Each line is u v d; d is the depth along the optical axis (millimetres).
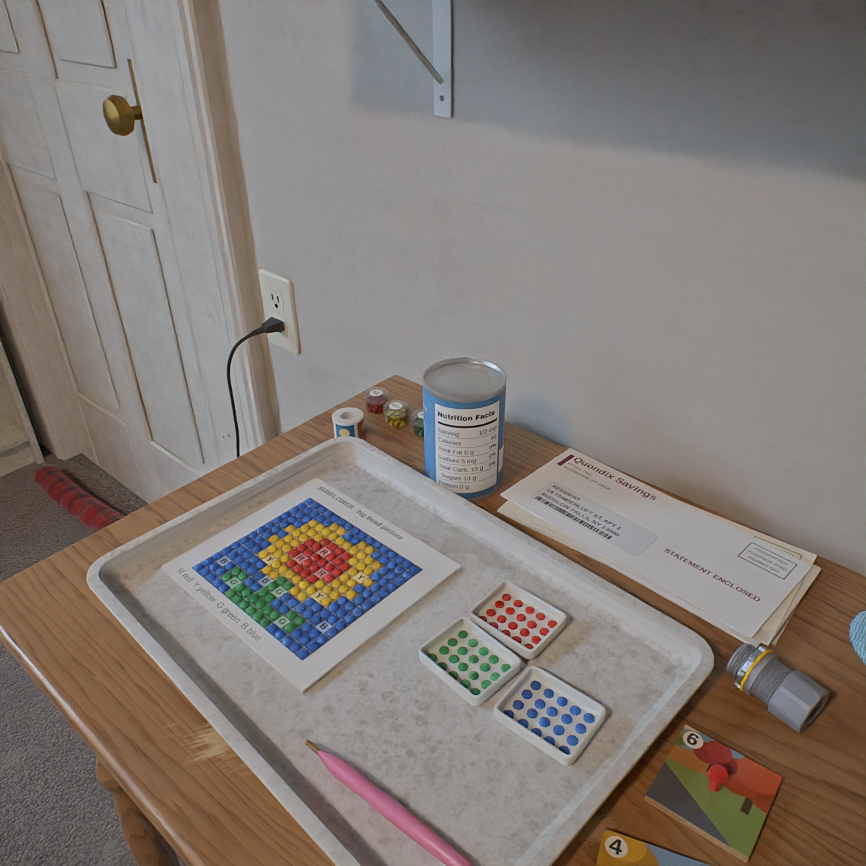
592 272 698
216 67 934
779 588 585
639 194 635
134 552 626
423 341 895
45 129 1397
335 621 569
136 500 1925
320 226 934
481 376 677
